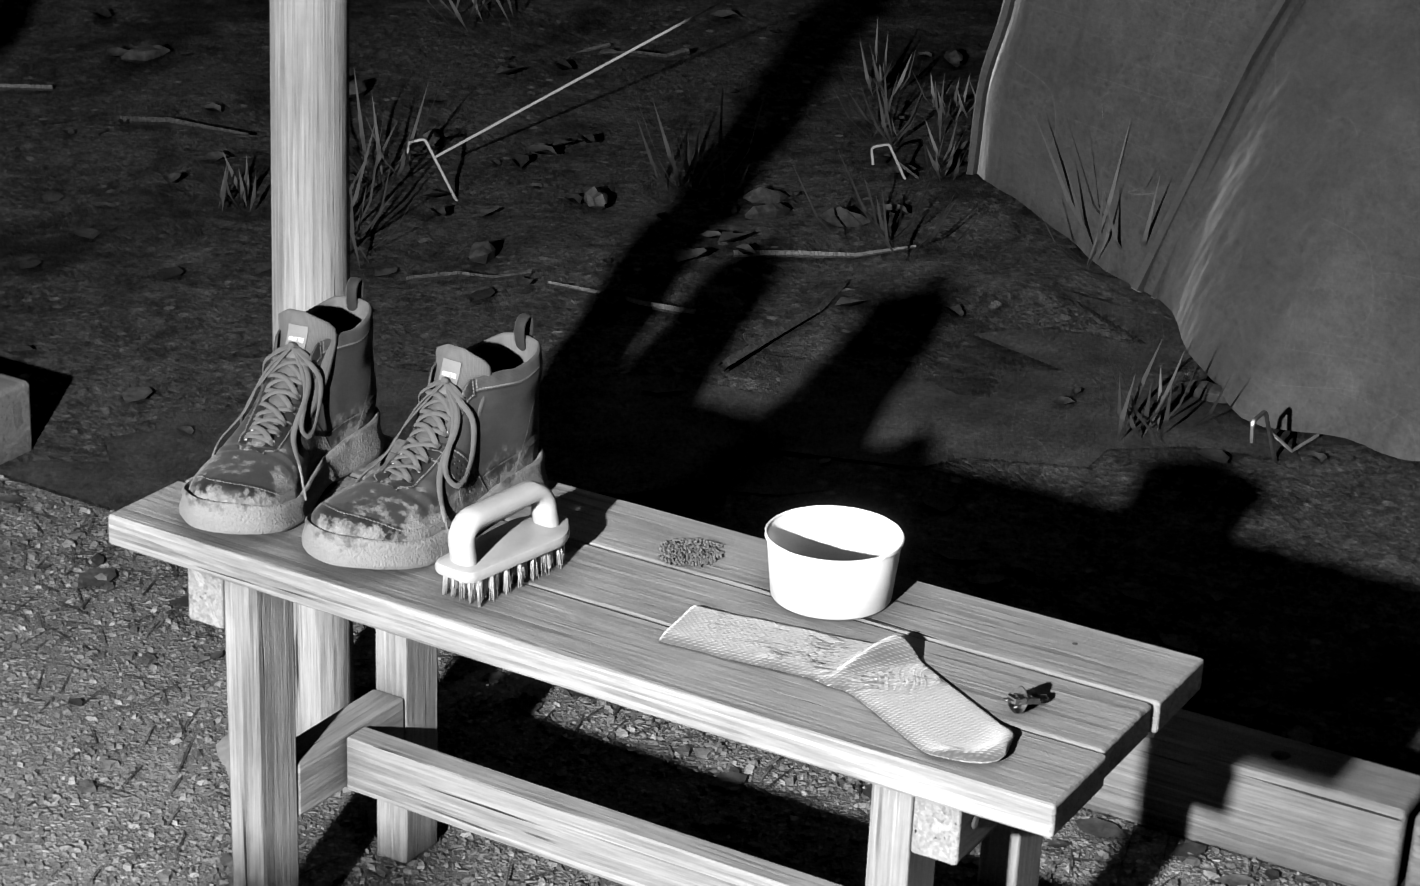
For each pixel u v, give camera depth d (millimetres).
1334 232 4311
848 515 2708
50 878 3003
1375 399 4199
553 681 2547
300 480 2783
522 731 3362
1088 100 4958
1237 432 4225
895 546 2670
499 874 3059
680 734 3373
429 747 3055
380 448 2935
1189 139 4735
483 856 3092
